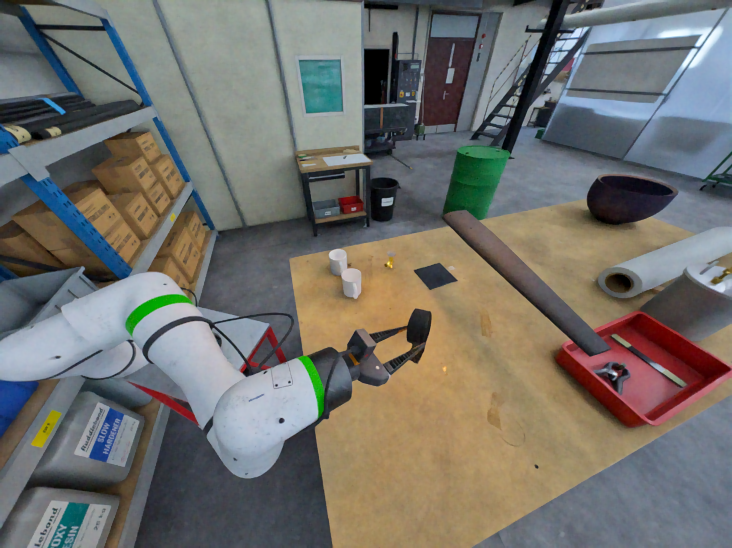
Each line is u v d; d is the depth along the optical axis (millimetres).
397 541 473
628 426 611
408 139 6983
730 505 1145
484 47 6506
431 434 610
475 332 843
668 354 766
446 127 7622
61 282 1158
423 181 4443
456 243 1270
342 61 2432
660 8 3067
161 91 2162
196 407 409
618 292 940
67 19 1774
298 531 1095
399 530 484
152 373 937
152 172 1932
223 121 2438
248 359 1000
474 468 558
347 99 2663
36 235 1150
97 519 961
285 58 2287
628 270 898
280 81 2382
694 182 4238
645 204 1214
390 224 3234
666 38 4290
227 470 1264
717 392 681
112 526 1013
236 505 1162
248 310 2104
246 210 3085
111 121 1494
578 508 1141
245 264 2604
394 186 3208
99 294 485
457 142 6714
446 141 6821
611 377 703
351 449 588
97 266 1326
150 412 1349
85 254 1268
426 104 6984
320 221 2919
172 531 1100
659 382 700
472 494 524
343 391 372
